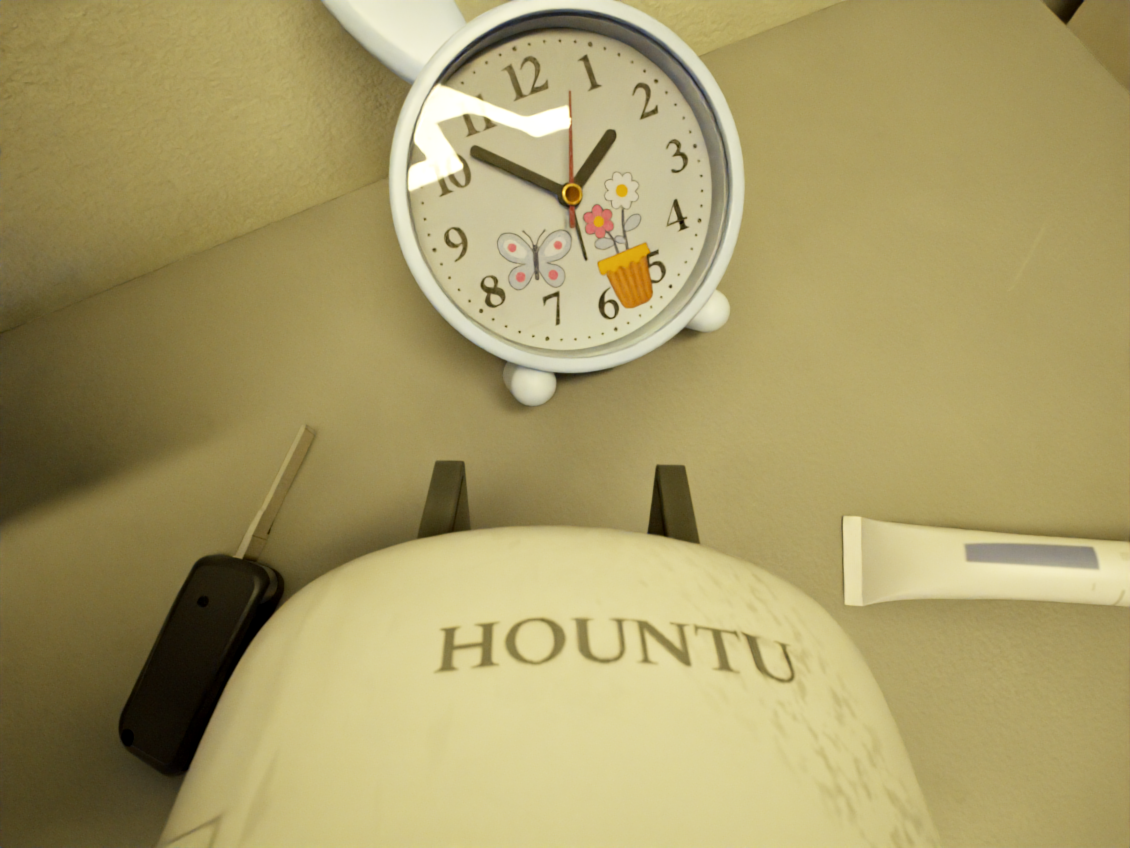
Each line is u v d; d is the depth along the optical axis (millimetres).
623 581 66
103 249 282
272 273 275
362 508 242
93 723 222
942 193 275
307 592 74
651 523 106
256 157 275
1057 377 247
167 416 257
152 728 203
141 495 247
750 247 270
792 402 248
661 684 57
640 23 199
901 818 57
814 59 300
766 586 72
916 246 267
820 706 61
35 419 259
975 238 267
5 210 248
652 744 53
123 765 218
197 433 254
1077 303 257
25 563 241
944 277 262
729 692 58
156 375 263
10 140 227
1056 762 207
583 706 55
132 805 214
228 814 54
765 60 301
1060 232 267
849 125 287
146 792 215
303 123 271
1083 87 289
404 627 62
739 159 214
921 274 263
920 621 222
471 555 69
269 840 50
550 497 241
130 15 209
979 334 254
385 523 240
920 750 210
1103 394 245
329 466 248
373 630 63
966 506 234
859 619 223
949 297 260
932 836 59
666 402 250
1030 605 222
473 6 257
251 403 257
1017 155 279
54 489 249
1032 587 202
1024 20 303
